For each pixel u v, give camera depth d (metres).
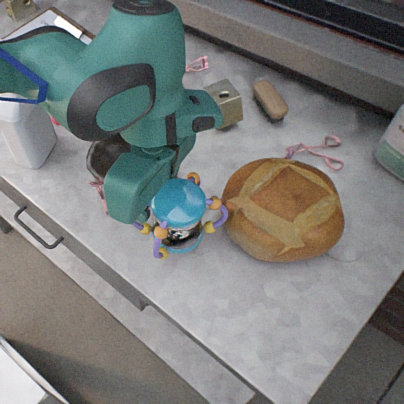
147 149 0.651
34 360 1.600
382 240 0.756
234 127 0.931
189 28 1.124
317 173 0.743
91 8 1.222
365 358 1.405
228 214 0.762
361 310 0.707
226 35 0.989
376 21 0.807
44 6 1.267
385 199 0.791
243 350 0.710
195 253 0.808
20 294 1.740
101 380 1.522
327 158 0.848
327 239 0.703
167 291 0.782
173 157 0.680
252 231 0.726
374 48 0.831
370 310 0.704
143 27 0.492
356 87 0.846
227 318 0.740
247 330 0.724
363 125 0.875
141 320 1.360
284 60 0.923
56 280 1.741
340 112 0.901
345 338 0.691
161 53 0.512
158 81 0.533
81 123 0.504
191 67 1.041
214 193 0.862
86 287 1.448
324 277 0.743
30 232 0.995
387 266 0.733
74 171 0.953
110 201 0.631
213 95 0.898
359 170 0.829
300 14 0.899
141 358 1.534
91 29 1.177
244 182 0.759
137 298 0.862
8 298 1.742
